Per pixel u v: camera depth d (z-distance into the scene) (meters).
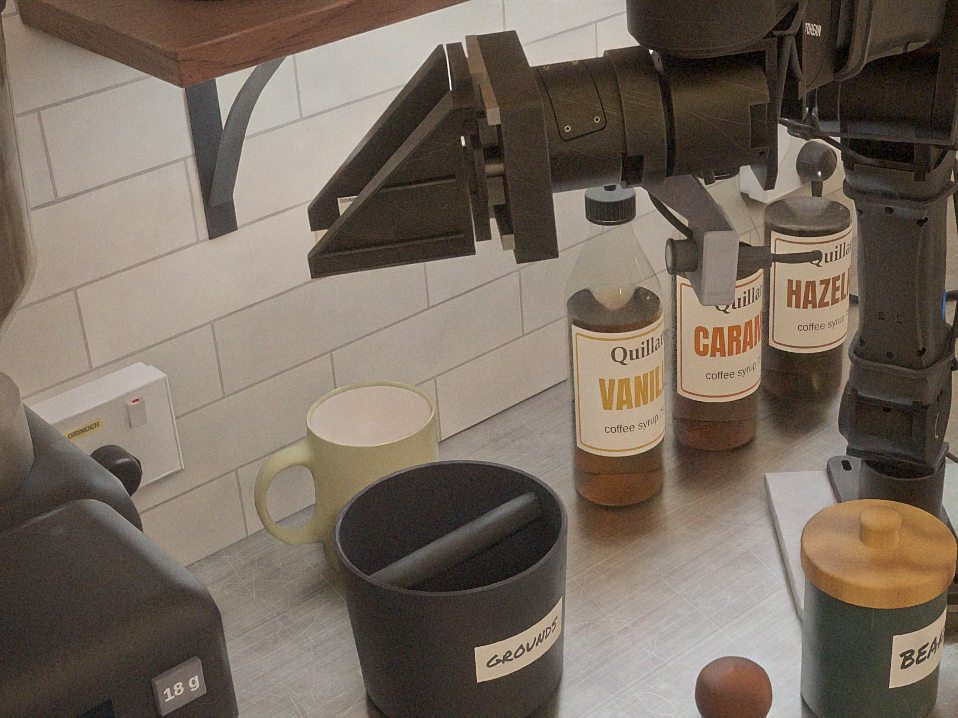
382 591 0.995
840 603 0.984
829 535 1.009
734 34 0.646
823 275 1.332
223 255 1.163
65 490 0.793
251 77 1.022
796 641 1.112
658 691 1.076
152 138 1.091
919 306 1.039
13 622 0.697
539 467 1.332
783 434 1.351
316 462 1.175
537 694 1.057
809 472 1.276
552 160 0.671
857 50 0.775
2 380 0.822
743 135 0.674
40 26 0.977
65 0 0.958
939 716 1.035
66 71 1.032
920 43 0.896
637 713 1.058
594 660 1.109
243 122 1.080
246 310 1.193
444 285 1.318
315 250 0.679
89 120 1.055
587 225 1.407
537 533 1.104
